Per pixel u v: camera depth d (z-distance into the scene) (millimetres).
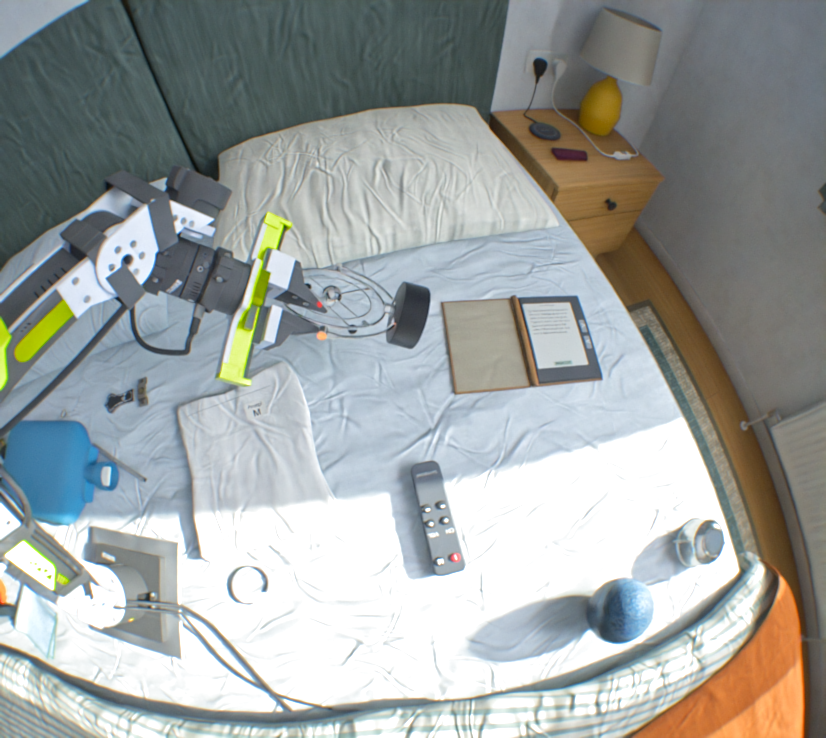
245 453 525
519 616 450
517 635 438
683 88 903
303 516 491
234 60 574
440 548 476
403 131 653
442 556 471
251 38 543
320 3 521
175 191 269
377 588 469
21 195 554
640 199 965
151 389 581
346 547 491
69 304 201
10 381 168
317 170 607
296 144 649
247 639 429
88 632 400
